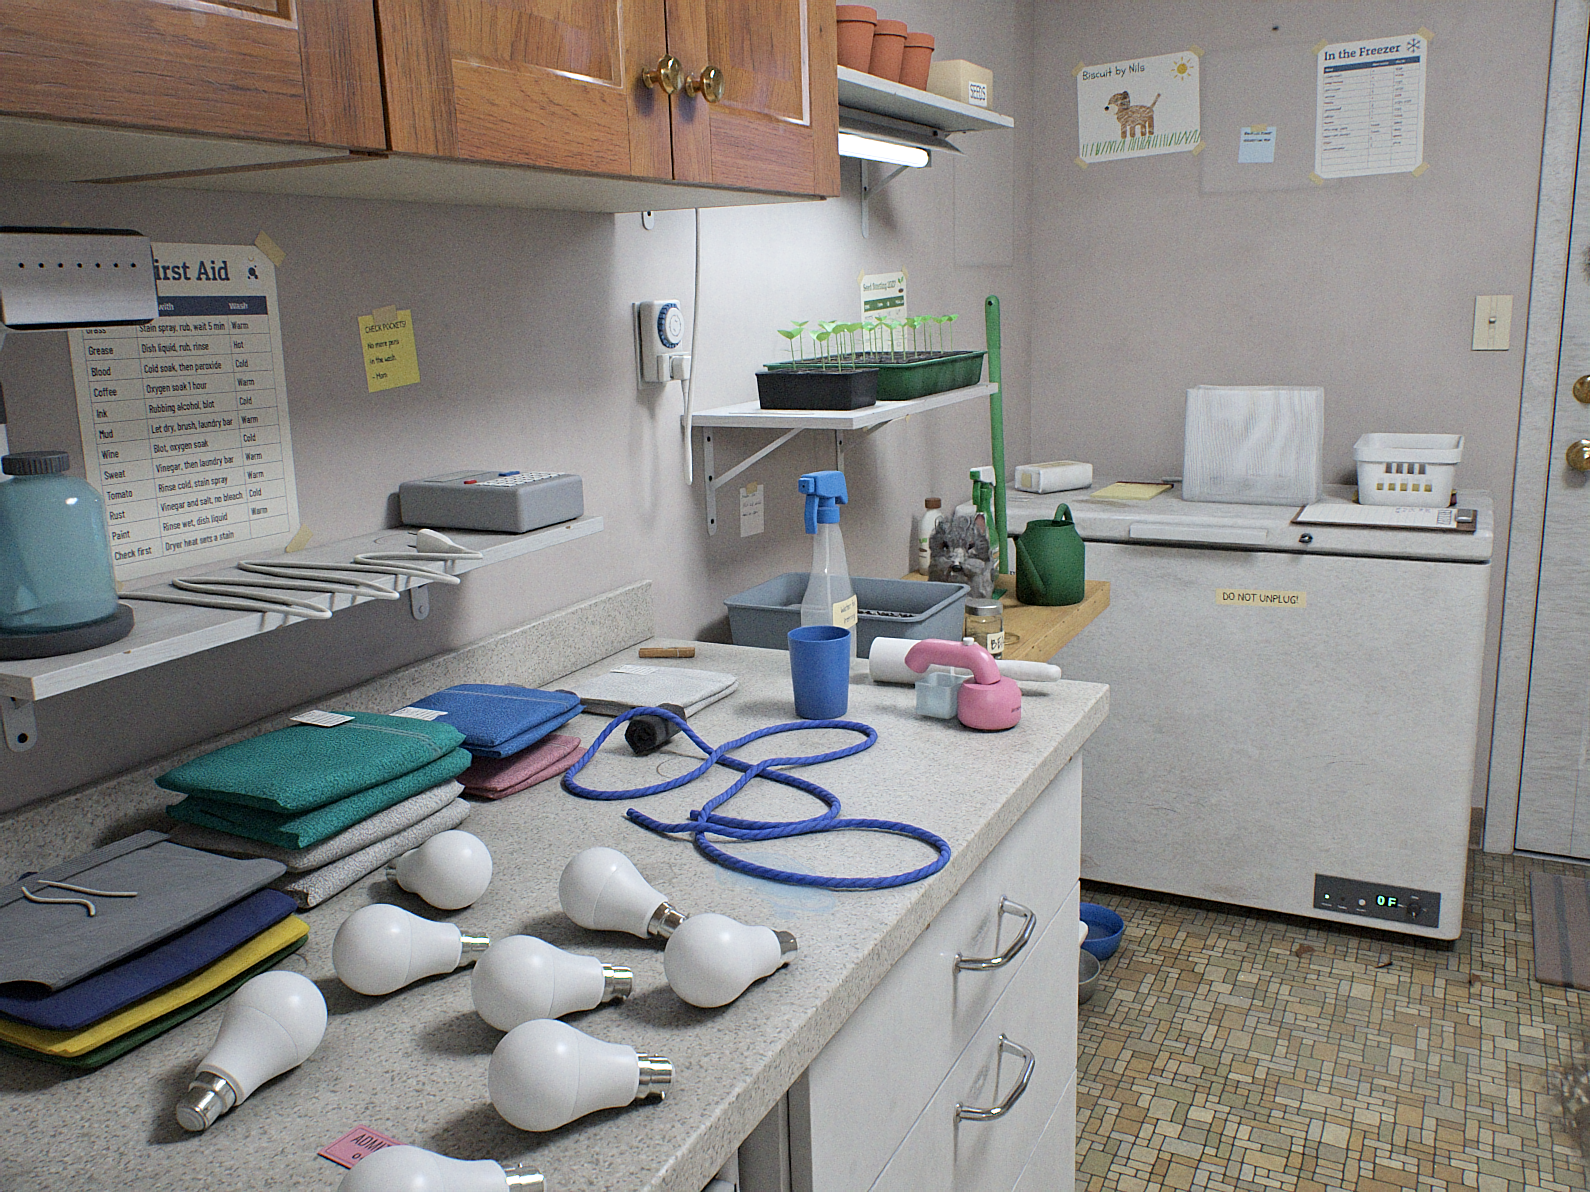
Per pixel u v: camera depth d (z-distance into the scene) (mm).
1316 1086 2238
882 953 986
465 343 1497
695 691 1516
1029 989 1448
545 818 1218
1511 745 3042
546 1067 740
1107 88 3149
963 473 2980
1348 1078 2257
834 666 1455
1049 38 3184
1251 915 2839
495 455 1556
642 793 1260
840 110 1913
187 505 1188
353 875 1082
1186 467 2848
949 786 1265
